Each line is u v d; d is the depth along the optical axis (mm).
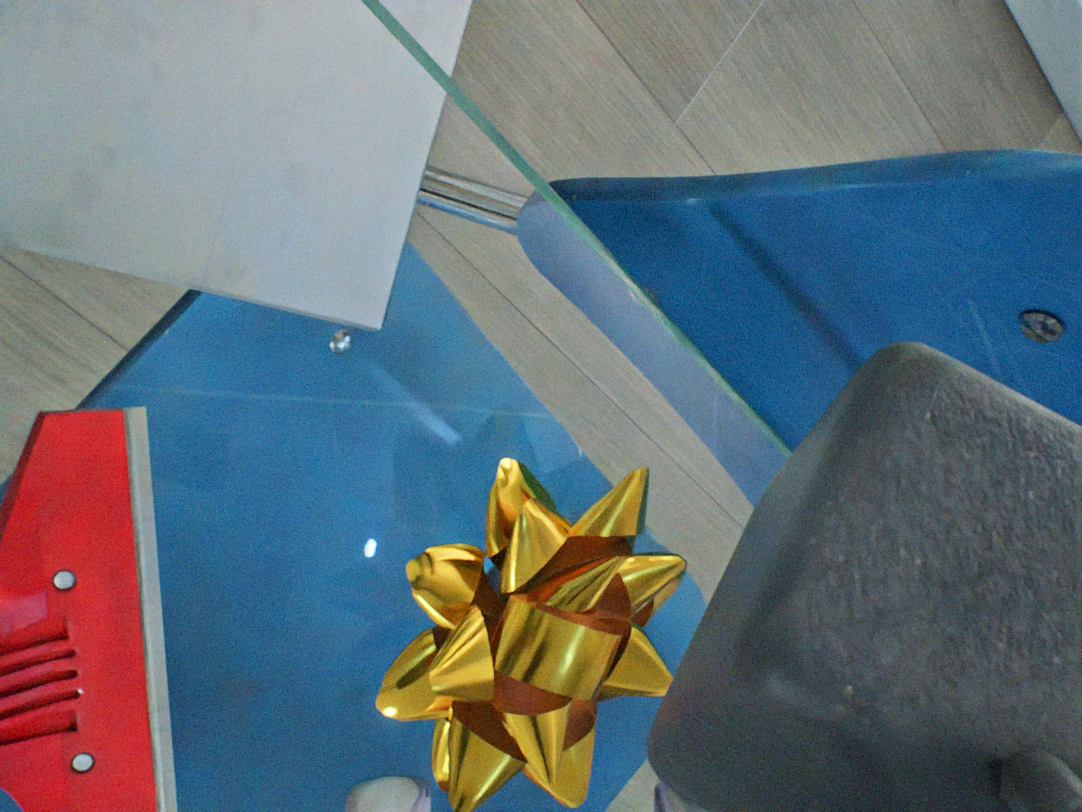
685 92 1257
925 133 1456
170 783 272
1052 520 71
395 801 212
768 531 78
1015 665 67
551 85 1172
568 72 1179
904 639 66
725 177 385
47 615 250
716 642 74
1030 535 70
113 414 244
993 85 1499
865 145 1409
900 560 68
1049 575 69
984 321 390
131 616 256
